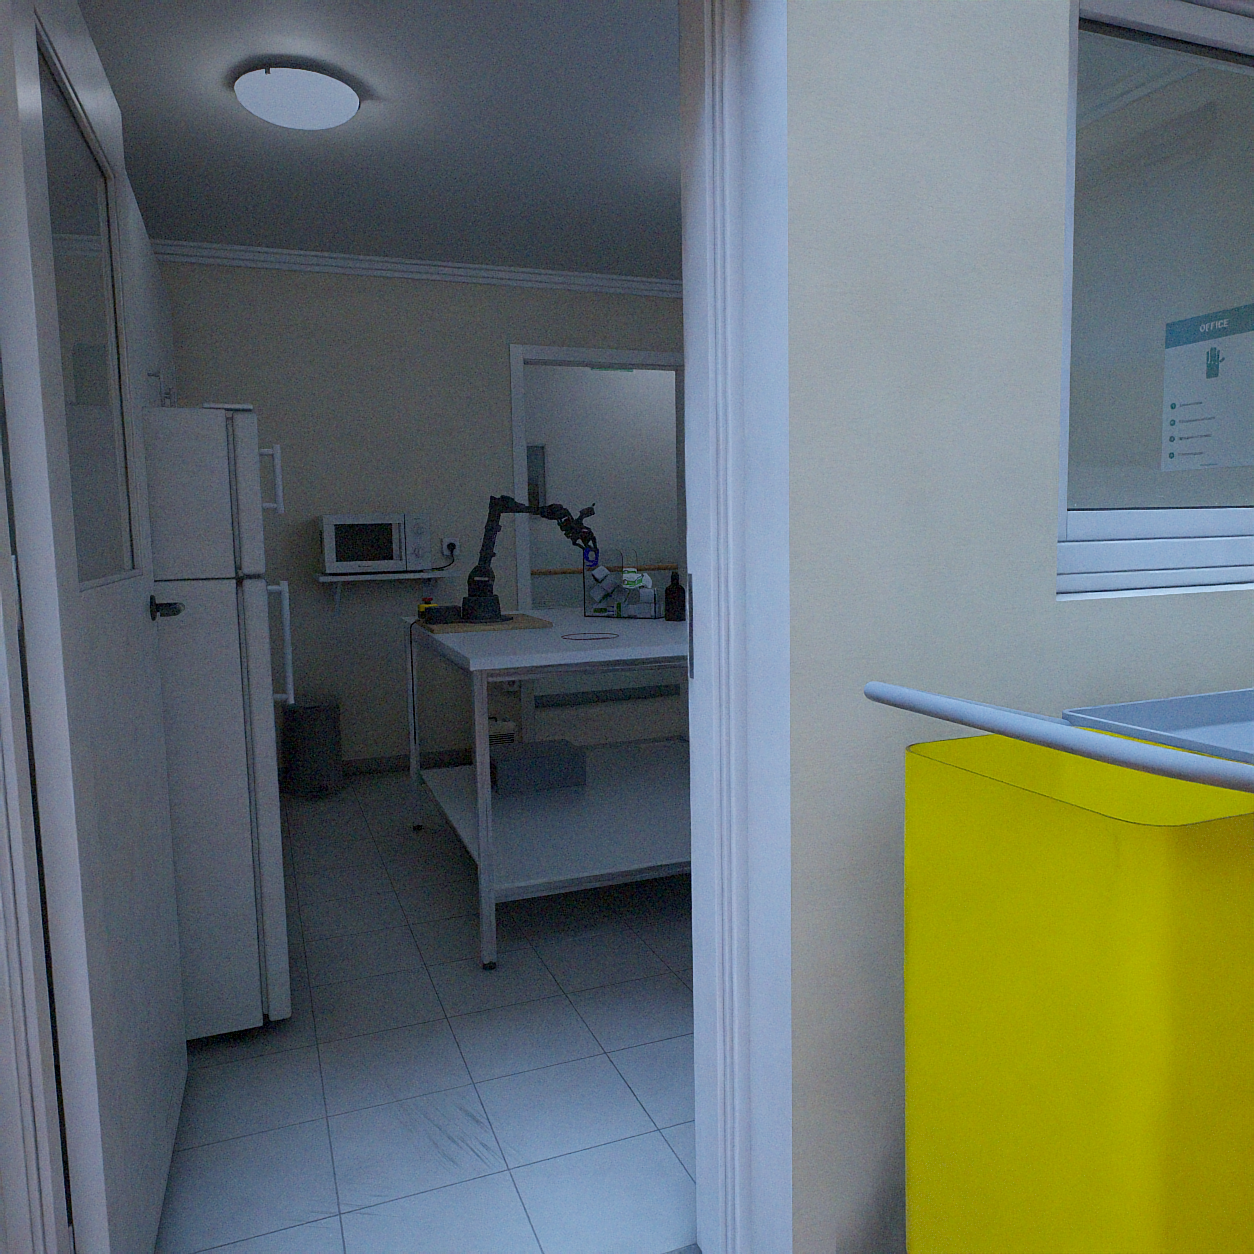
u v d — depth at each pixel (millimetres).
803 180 1206
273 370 4402
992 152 1305
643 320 5027
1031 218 1338
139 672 1753
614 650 2610
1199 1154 904
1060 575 1532
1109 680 1465
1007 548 1372
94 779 1321
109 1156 1284
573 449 6320
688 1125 1889
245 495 2126
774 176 1226
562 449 6293
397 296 4571
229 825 2172
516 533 4866
